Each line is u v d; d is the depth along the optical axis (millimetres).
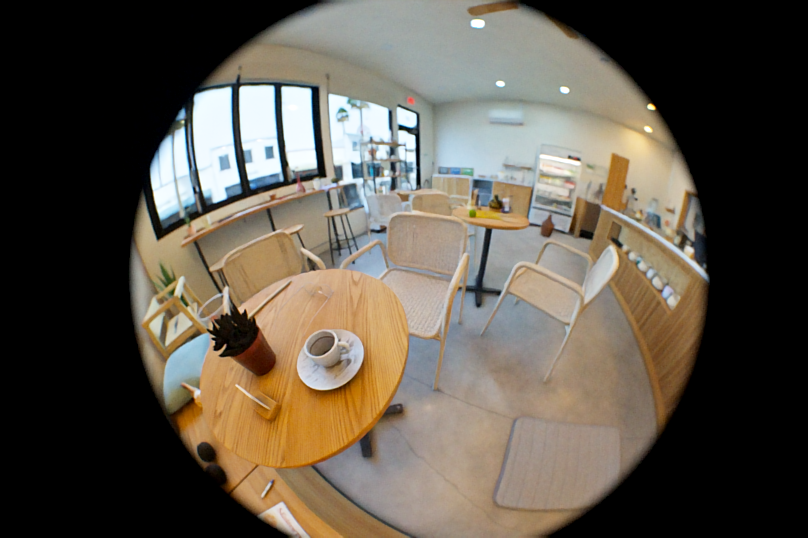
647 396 467
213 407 157
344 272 585
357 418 219
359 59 1457
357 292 492
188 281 900
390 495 428
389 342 350
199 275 1013
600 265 760
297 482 270
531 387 846
